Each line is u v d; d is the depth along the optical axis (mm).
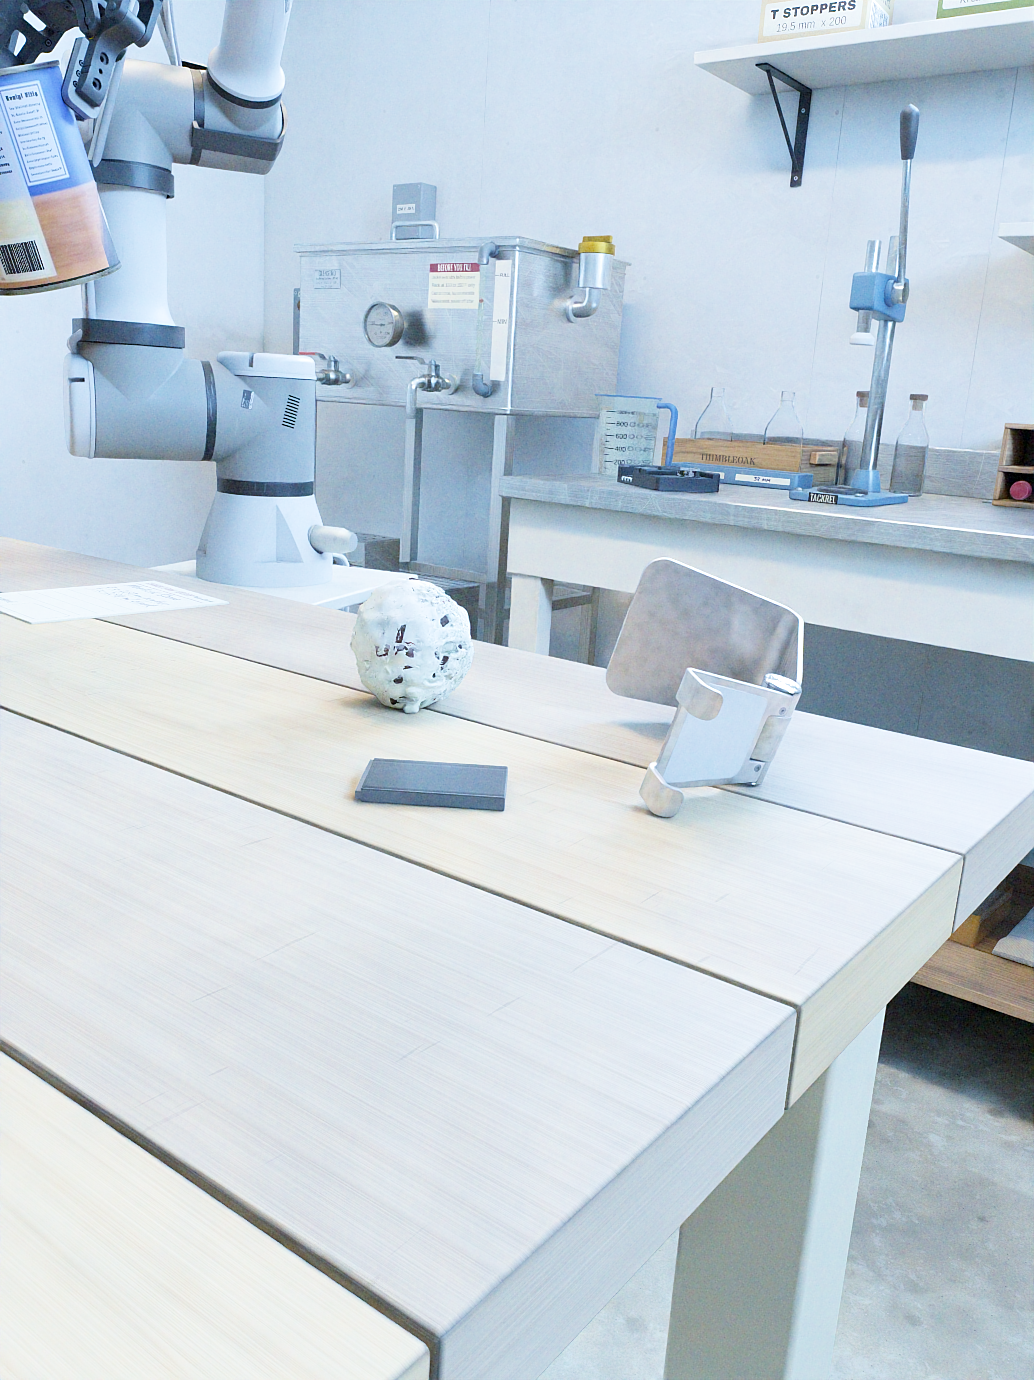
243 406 1024
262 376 1025
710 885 403
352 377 2470
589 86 2583
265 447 1041
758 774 507
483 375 2243
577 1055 294
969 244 2164
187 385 1005
